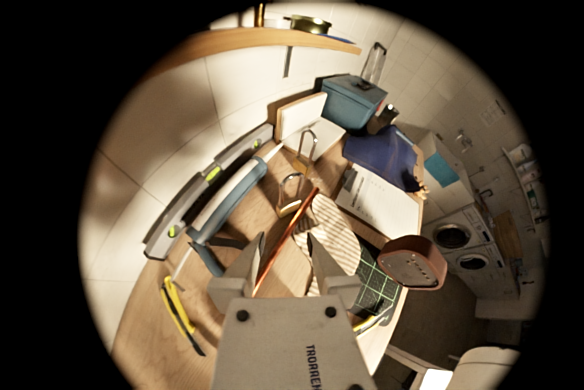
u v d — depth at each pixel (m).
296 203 0.281
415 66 0.553
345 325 0.062
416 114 0.905
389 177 0.430
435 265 0.202
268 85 0.234
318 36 0.094
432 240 1.424
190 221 0.249
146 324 0.158
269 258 0.264
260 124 0.323
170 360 0.153
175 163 0.177
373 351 0.269
